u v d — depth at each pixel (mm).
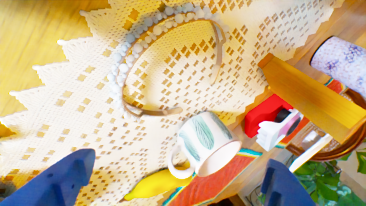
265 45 296
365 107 888
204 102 306
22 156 190
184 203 598
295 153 990
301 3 275
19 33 131
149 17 165
